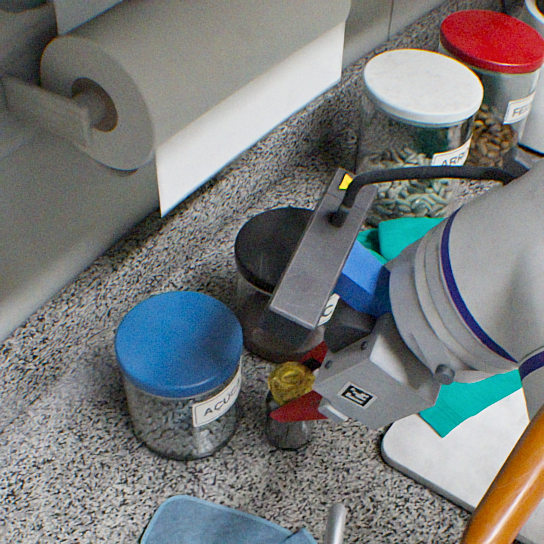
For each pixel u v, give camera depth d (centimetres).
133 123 49.4
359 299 52.1
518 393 73.9
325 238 50.3
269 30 52.1
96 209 68.4
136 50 46.3
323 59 60.0
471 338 45.7
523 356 41.4
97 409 73.1
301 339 49.3
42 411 72.9
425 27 92.8
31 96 49.3
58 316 69.2
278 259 67.6
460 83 72.2
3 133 53.3
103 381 74.5
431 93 71.1
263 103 57.3
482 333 44.8
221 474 70.4
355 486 70.3
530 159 40.8
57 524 67.8
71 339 72.8
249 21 50.7
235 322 64.3
